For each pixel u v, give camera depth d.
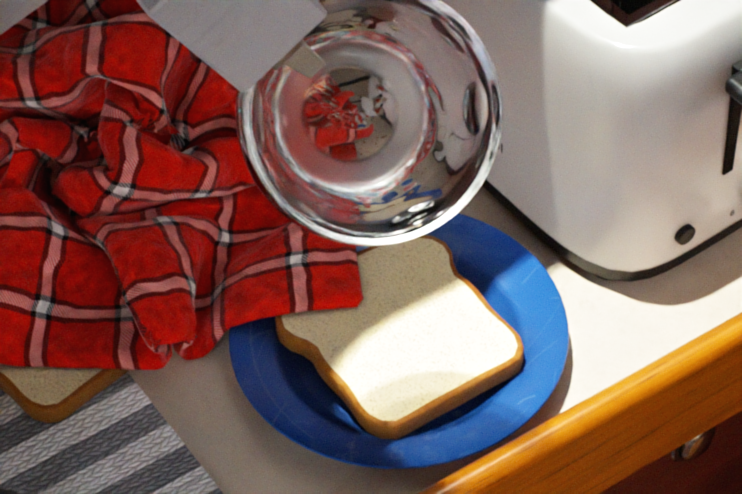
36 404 1.182
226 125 1.293
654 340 1.222
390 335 1.197
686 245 1.240
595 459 1.172
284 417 1.170
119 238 1.213
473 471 1.121
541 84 1.182
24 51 1.272
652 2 1.147
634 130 1.154
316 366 1.195
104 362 1.196
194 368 1.218
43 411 1.180
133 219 1.247
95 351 1.199
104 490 1.158
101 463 1.170
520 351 1.186
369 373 1.179
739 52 1.154
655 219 1.206
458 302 1.212
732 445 1.303
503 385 1.190
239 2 0.841
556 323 1.209
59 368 1.199
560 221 1.238
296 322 1.205
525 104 1.206
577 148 1.186
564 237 1.244
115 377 1.205
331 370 1.181
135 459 1.171
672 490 1.296
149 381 1.212
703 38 1.135
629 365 1.210
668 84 1.135
